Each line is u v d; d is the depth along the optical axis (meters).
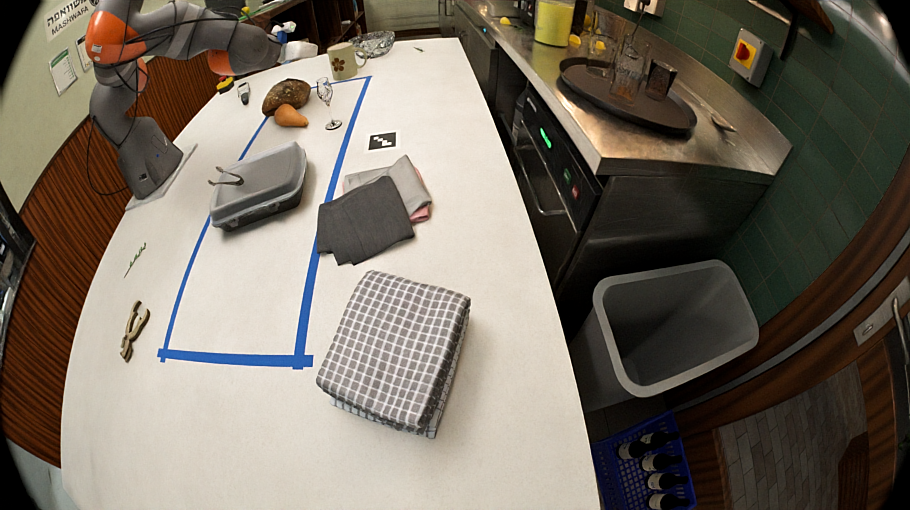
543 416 0.345
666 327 0.899
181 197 0.604
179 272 0.462
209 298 0.431
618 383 0.528
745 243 0.612
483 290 0.451
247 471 0.280
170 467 0.249
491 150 0.652
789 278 0.451
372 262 0.479
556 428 0.335
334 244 0.482
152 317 0.397
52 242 0.575
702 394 0.781
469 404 0.356
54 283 0.587
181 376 0.342
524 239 0.506
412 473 0.305
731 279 0.622
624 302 0.693
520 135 0.883
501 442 0.328
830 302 0.308
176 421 0.297
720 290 0.665
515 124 1.182
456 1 1.745
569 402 0.353
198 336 0.388
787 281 0.458
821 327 0.327
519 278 0.462
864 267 0.198
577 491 0.285
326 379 0.312
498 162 0.627
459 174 0.602
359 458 0.312
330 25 2.231
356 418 0.341
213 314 0.414
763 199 0.524
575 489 0.287
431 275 0.465
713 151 0.469
